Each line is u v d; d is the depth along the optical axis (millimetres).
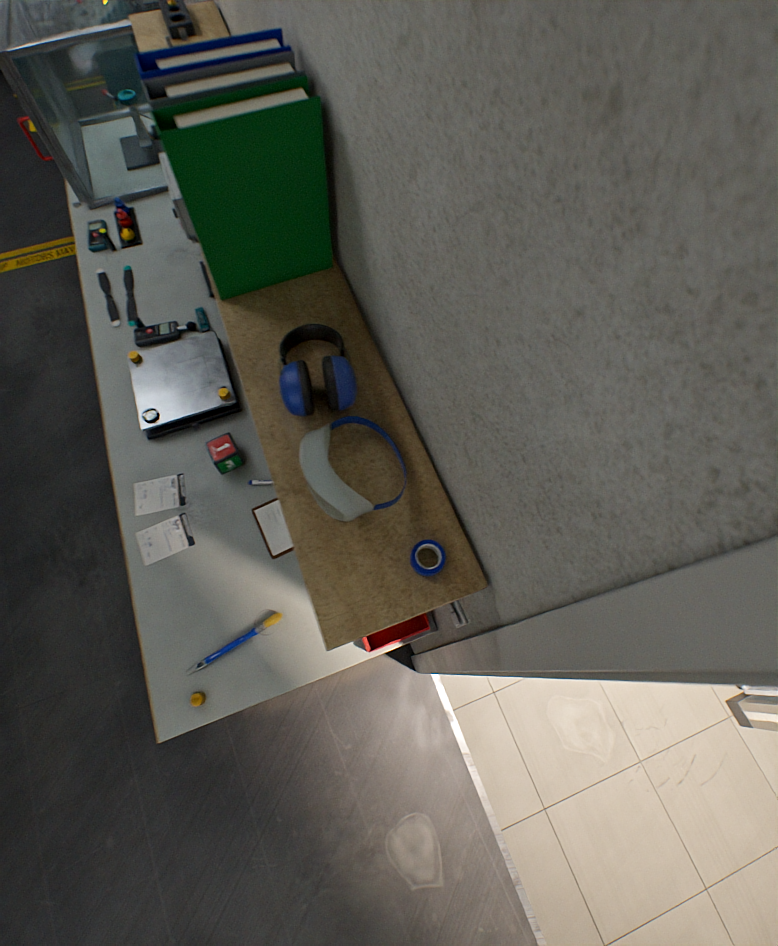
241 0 1019
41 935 1589
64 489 2270
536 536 492
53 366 2563
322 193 768
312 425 771
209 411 1415
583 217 286
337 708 1898
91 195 1800
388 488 727
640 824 1749
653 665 347
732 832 1740
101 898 1638
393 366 807
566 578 458
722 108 193
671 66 207
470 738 1860
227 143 644
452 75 367
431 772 1810
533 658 583
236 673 1141
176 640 1170
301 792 1778
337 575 672
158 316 1591
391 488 728
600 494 361
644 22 211
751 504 240
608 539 370
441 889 1663
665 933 1616
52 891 1642
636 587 336
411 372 721
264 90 653
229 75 674
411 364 708
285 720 1878
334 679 1942
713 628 277
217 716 1102
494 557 635
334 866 1686
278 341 840
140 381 1408
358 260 799
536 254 341
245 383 803
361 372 815
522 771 1815
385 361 847
